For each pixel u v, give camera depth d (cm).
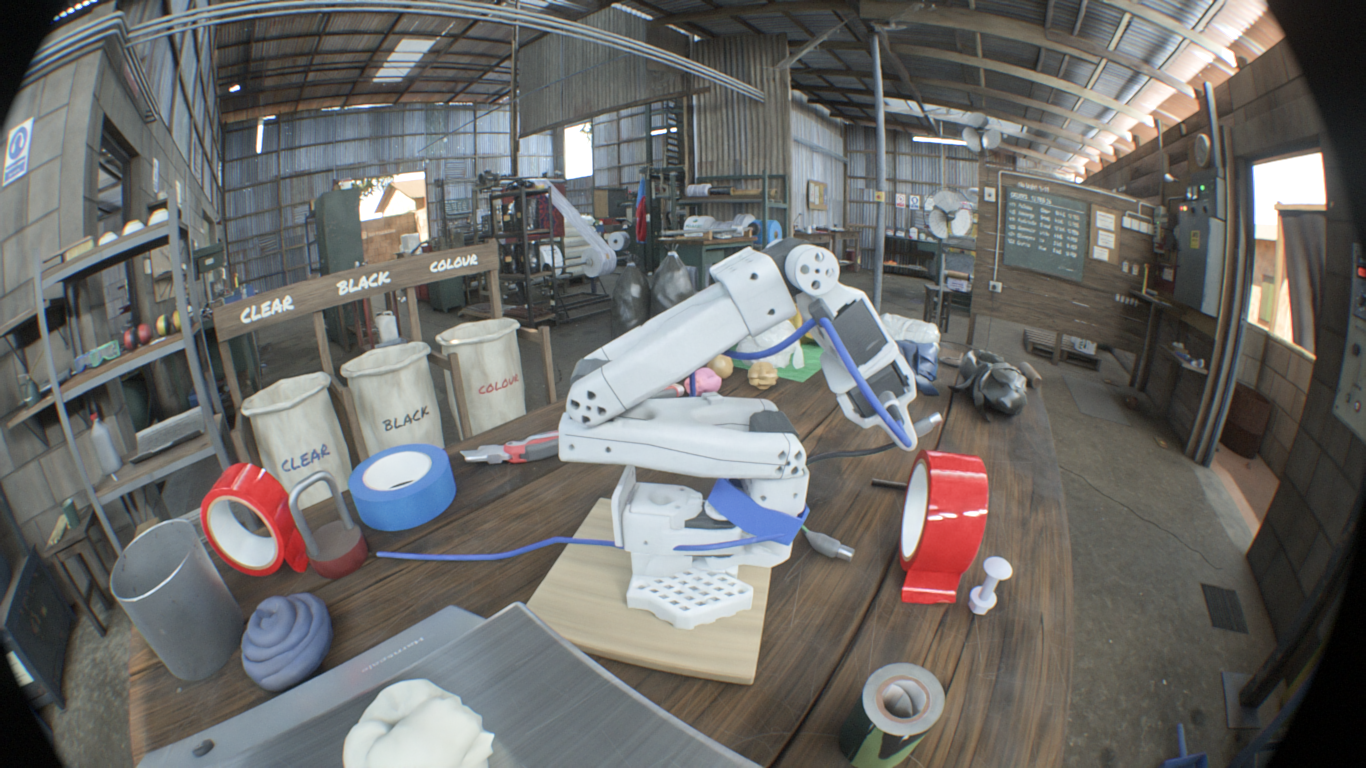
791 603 31.0
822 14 315.9
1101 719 53.7
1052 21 159.8
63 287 46.0
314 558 29.8
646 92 499.9
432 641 19.7
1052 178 271.1
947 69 358.5
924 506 35.4
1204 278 121.5
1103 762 41.7
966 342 380.5
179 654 14.4
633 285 341.4
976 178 709.4
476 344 189.5
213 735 9.7
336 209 366.5
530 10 664.2
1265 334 112.8
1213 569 71.3
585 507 43.5
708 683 24.8
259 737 10.3
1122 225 234.1
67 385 45.6
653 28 396.0
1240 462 119.3
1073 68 208.3
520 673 15.2
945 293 419.9
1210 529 90.5
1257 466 105.5
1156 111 171.4
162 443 94.0
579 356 357.5
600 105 547.8
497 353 196.5
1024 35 185.1
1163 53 96.0
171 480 157.3
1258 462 108.1
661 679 25.3
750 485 28.6
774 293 22.8
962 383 65.8
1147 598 81.5
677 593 29.7
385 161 1004.9
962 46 283.5
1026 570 29.1
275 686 17.6
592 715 13.6
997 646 23.0
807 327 22.4
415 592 31.0
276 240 819.4
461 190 1225.3
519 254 411.4
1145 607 78.7
